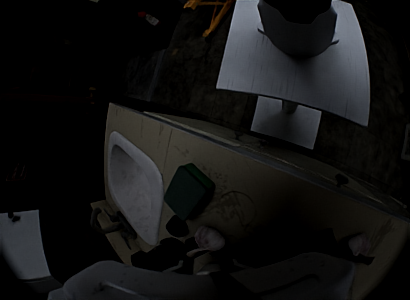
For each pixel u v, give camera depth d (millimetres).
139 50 2039
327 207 120
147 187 554
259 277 60
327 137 707
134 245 418
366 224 71
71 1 372
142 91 1897
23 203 220
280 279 50
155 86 1708
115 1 742
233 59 268
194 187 203
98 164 922
